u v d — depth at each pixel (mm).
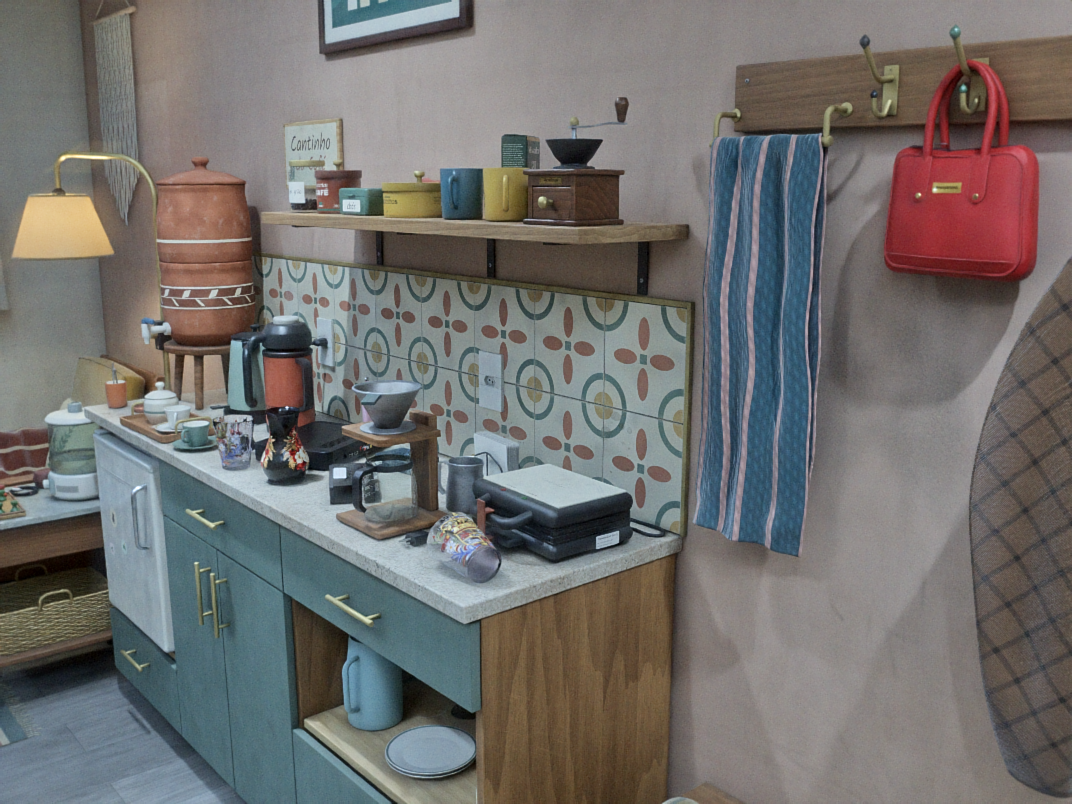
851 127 1429
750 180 1488
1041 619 1190
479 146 2097
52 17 3771
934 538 1438
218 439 2189
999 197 1228
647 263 1779
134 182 3567
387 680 2026
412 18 2190
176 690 2603
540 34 1912
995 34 1275
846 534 1550
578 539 1689
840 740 1609
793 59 1505
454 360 2250
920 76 1338
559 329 1971
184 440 2346
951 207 1268
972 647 1415
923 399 1422
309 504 1977
